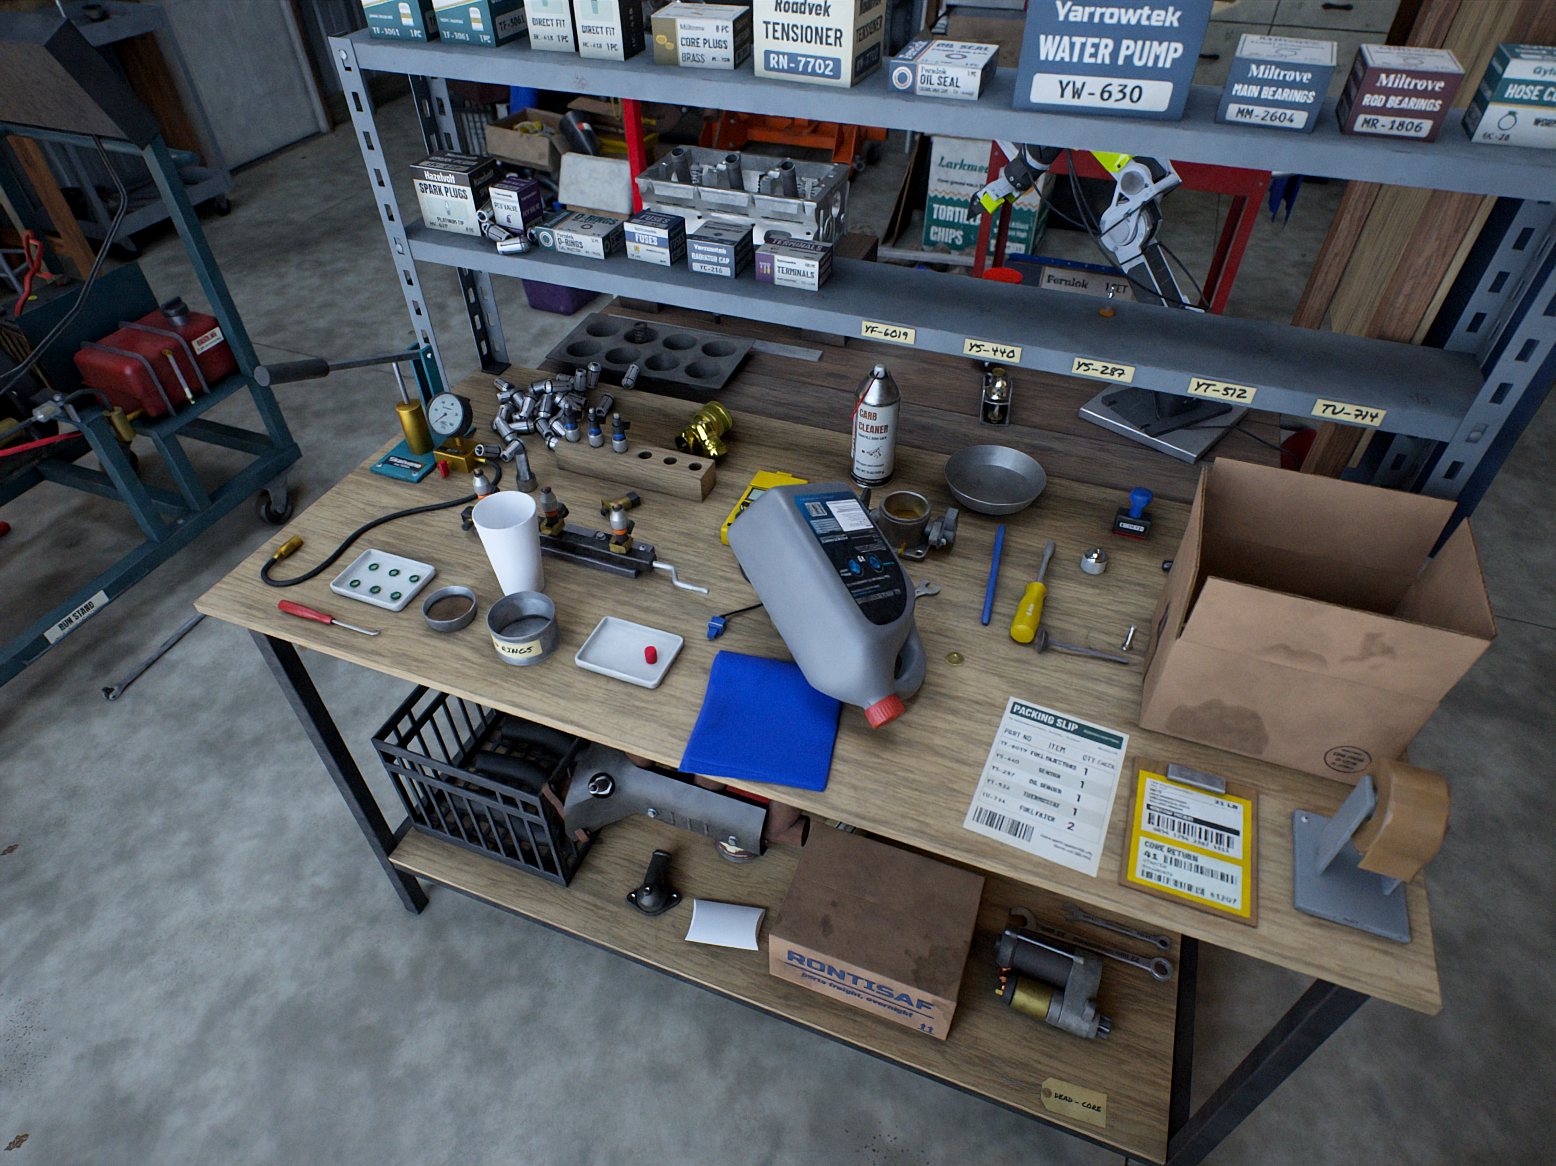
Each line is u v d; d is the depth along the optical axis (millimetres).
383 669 1171
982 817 993
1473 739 2152
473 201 1354
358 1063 1650
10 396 2113
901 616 1070
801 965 1471
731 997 1538
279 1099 1608
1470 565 932
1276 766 1039
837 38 1013
